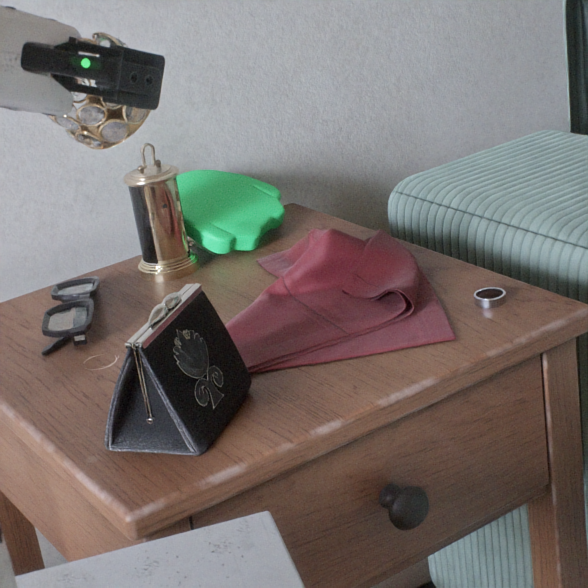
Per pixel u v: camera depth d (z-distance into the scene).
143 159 1.133
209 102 1.272
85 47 0.656
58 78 0.664
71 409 0.931
